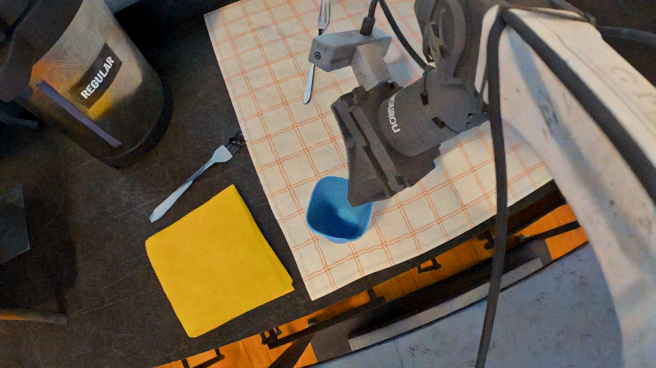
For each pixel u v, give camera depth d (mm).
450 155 502
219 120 530
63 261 468
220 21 590
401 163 318
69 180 509
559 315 417
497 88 156
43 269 463
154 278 461
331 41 301
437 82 269
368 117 313
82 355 422
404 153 322
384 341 444
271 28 579
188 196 496
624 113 94
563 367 393
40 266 465
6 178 516
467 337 418
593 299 420
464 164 498
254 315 445
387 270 459
